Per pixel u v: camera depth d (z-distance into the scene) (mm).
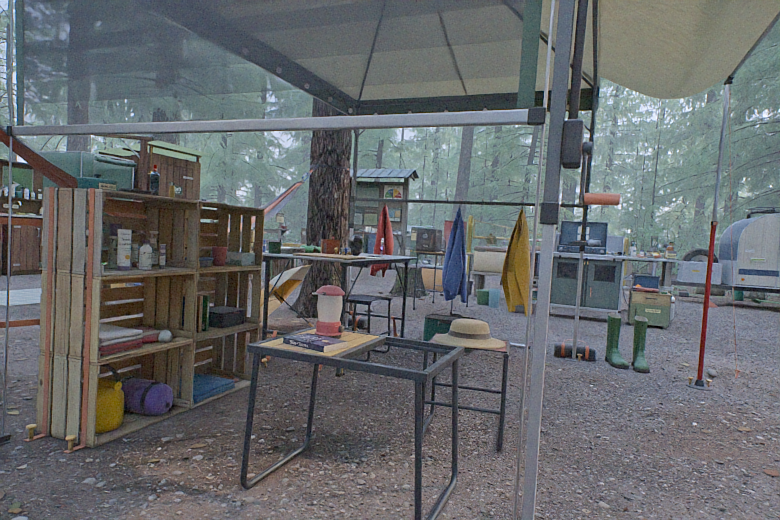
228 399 2609
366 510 1641
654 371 3782
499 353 4062
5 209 7554
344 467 1924
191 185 10287
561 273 6218
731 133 16614
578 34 1118
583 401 2934
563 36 1124
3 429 1984
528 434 1176
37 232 7498
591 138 3881
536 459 1171
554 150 1136
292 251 3433
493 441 2262
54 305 2037
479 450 2158
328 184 5226
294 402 2613
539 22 1204
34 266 7495
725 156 15994
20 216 7245
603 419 2655
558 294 6239
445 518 1620
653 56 2752
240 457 1962
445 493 1731
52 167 2667
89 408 1970
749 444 2452
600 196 1107
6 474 1757
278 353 1616
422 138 43161
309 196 5336
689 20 2207
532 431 1173
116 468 1830
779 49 14603
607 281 6026
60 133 1815
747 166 16645
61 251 2008
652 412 2808
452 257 4308
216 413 2409
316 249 3654
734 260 8698
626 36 2697
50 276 2032
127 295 2433
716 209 3336
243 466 1683
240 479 1689
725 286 8712
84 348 1991
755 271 8444
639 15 2401
